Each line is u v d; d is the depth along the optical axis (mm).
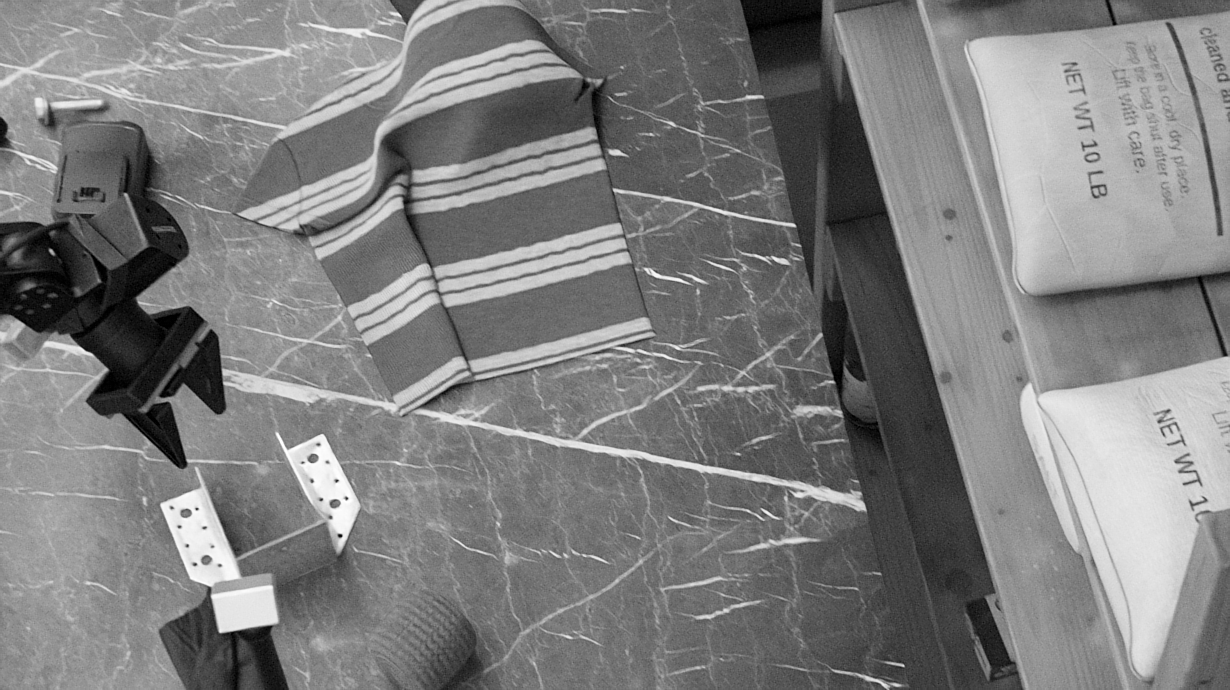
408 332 2928
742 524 2837
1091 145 2475
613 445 2877
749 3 4045
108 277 2615
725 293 2945
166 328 2757
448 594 2816
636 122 3032
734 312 2935
